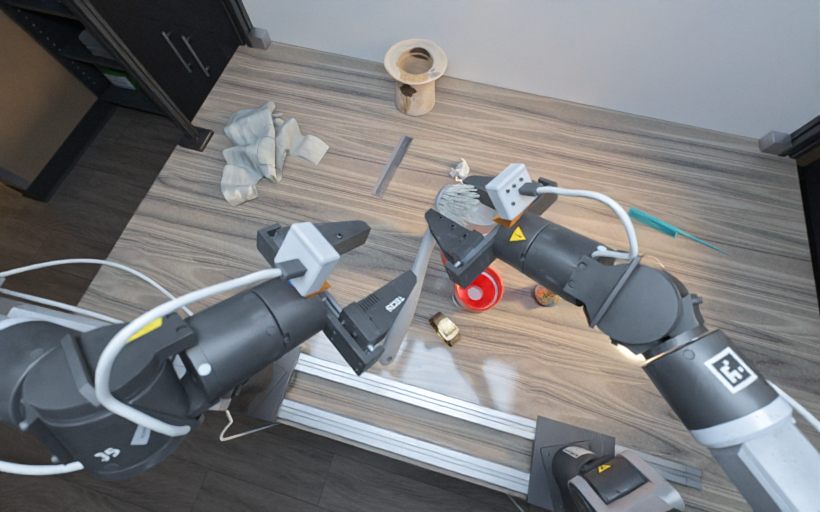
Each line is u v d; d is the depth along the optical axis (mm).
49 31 1607
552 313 693
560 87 860
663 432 616
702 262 732
